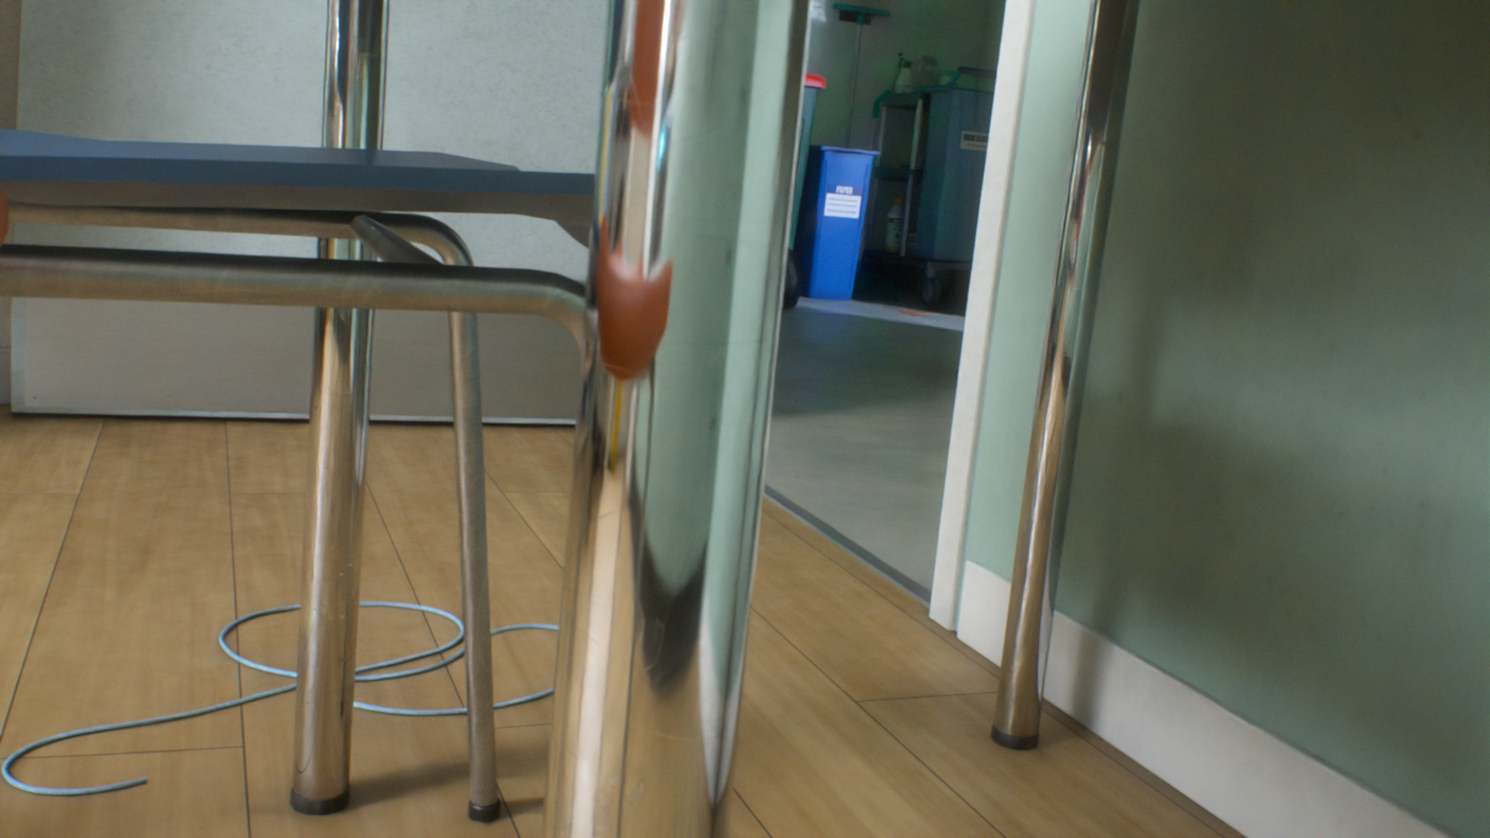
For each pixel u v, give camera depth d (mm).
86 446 1898
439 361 2238
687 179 240
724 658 262
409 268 496
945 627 1466
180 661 1176
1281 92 1041
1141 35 1201
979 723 1212
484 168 844
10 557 1397
